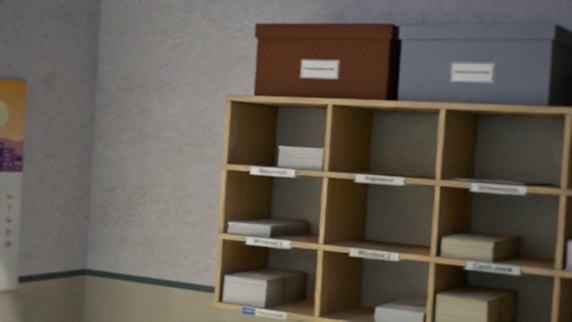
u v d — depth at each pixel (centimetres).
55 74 265.0
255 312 228.8
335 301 229.3
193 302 265.1
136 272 273.5
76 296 278.7
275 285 233.1
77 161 275.2
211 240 262.7
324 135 247.1
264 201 250.2
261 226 229.5
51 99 264.3
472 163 227.9
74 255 276.7
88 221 281.1
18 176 254.7
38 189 262.2
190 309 265.5
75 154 274.3
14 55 251.2
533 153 223.6
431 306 210.1
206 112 263.7
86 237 280.8
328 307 226.2
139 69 273.6
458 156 218.7
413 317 212.4
